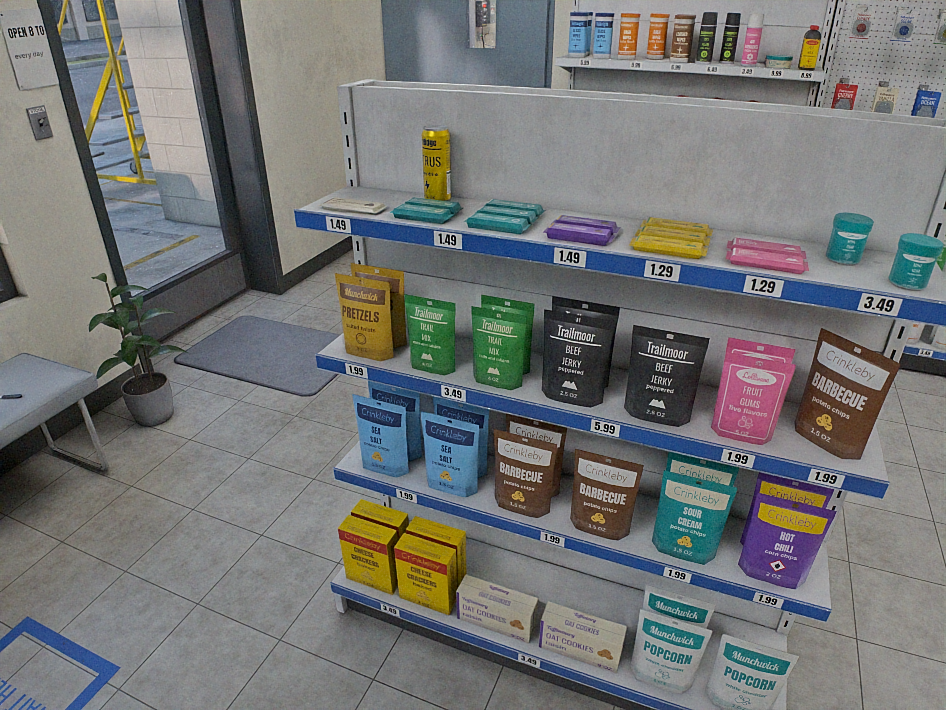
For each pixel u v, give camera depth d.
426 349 1.375
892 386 2.843
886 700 1.562
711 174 1.150
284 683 1.634
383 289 1.378
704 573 1.343
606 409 1.278
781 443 1.177
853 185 1.065
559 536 1.445
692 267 1.032
